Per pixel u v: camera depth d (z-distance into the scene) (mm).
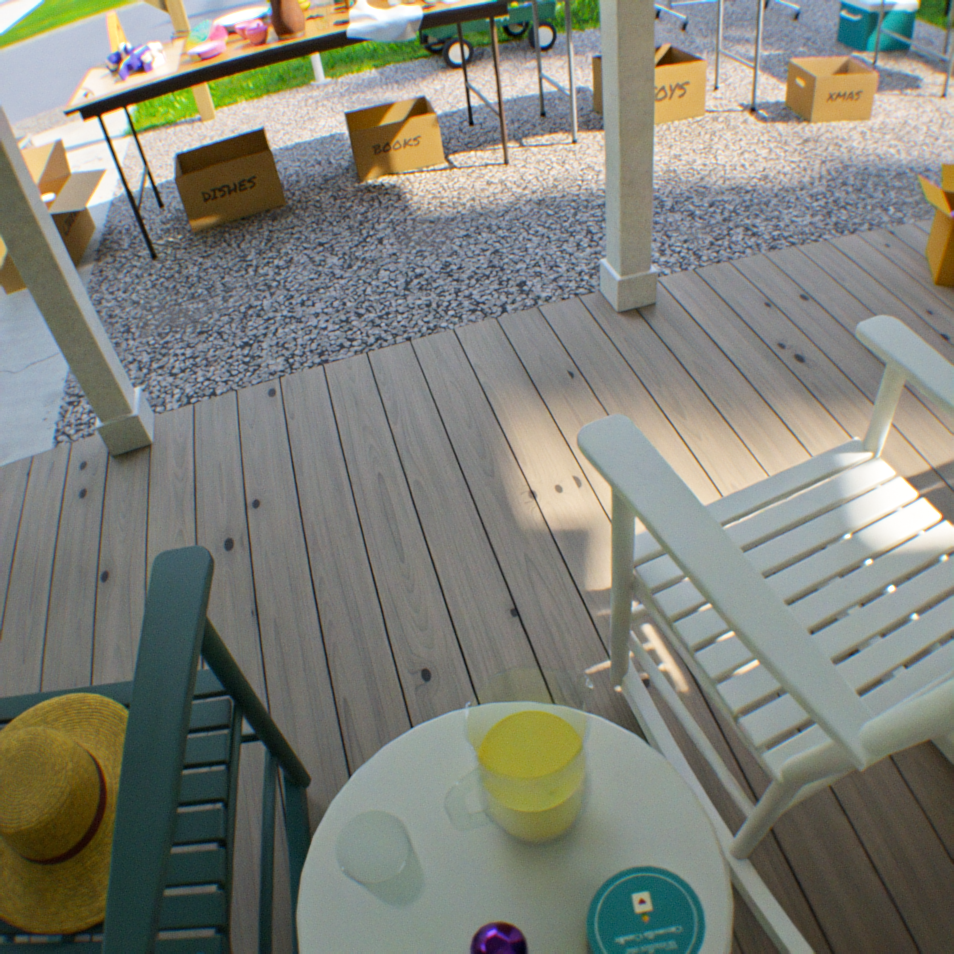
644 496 957
